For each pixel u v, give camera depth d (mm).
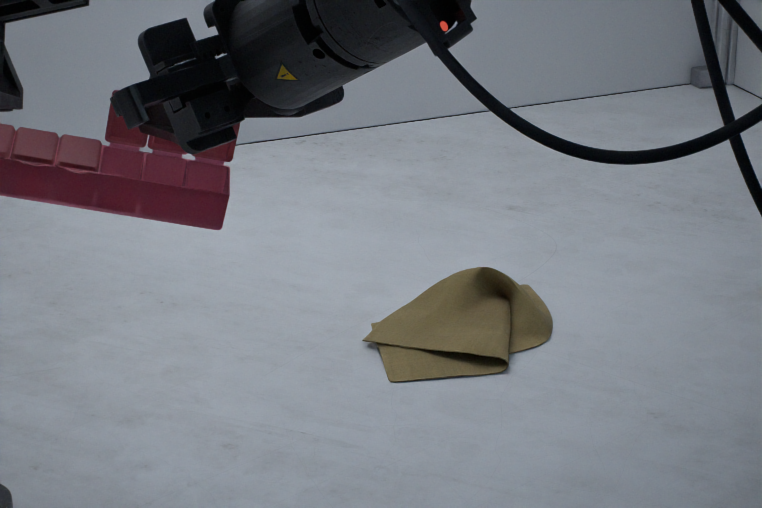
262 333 1232
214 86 817
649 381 1162
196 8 1535
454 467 1059
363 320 1251
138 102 773
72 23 1498
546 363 1187
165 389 1154
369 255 1360
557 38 1684
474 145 1593
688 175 1519
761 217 1429
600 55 1709
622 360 1191
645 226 1412
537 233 1399
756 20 1704
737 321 1247
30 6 730
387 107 1641
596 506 1017
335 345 1214
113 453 1076
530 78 1688
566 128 1635
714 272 1327
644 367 1181
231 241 1387
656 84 1746
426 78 1646
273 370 1179
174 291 1299
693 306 1271
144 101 774
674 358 1193
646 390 1150
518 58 1675
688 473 1051
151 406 1132
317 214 1439
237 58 803
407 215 1436
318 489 1036
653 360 1191
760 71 1711
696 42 1746
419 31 680
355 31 752
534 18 1666
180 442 1089
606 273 1326
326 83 793
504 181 1507
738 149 685
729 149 1580
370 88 1627
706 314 1258
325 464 1063
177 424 1110
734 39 1737
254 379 1167
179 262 1348
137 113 773
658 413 1121
